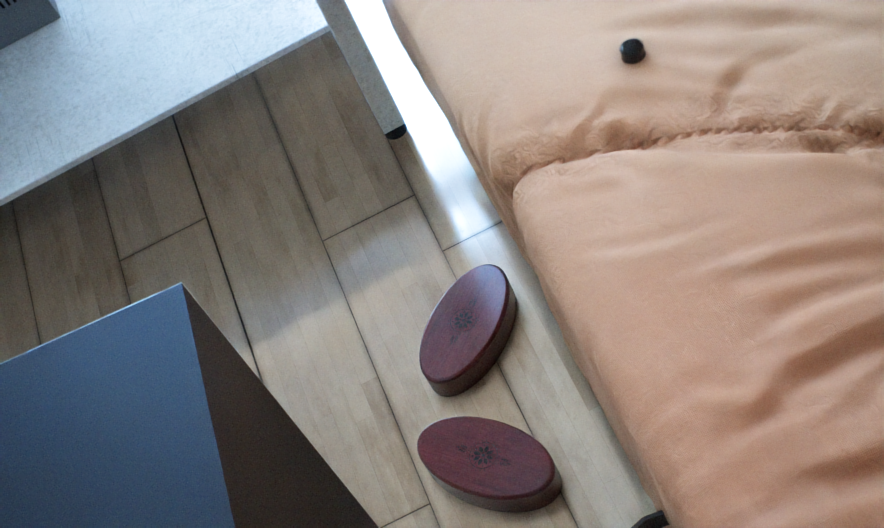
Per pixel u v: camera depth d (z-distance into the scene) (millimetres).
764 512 1139
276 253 2014
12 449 849
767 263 1271
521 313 1814
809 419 1171
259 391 967
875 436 1143
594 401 1702
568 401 1714
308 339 1902
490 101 1501
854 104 1362
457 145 2024
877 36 1394
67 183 2251
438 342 1775
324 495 1027
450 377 1739
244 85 2252
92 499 807
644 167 1378
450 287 1821
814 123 1369
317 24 1924
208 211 2110
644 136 1424
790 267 1268
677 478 1193
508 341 1794
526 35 1541
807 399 1187
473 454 1662
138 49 2019
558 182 1409
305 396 1847
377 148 2073
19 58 2099
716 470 1169
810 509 1126
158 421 825
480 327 1768
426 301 1875
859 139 1350
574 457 1666
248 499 817
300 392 1854
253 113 2206
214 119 2227
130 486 804
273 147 2146
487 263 1880
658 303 1281
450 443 1681
